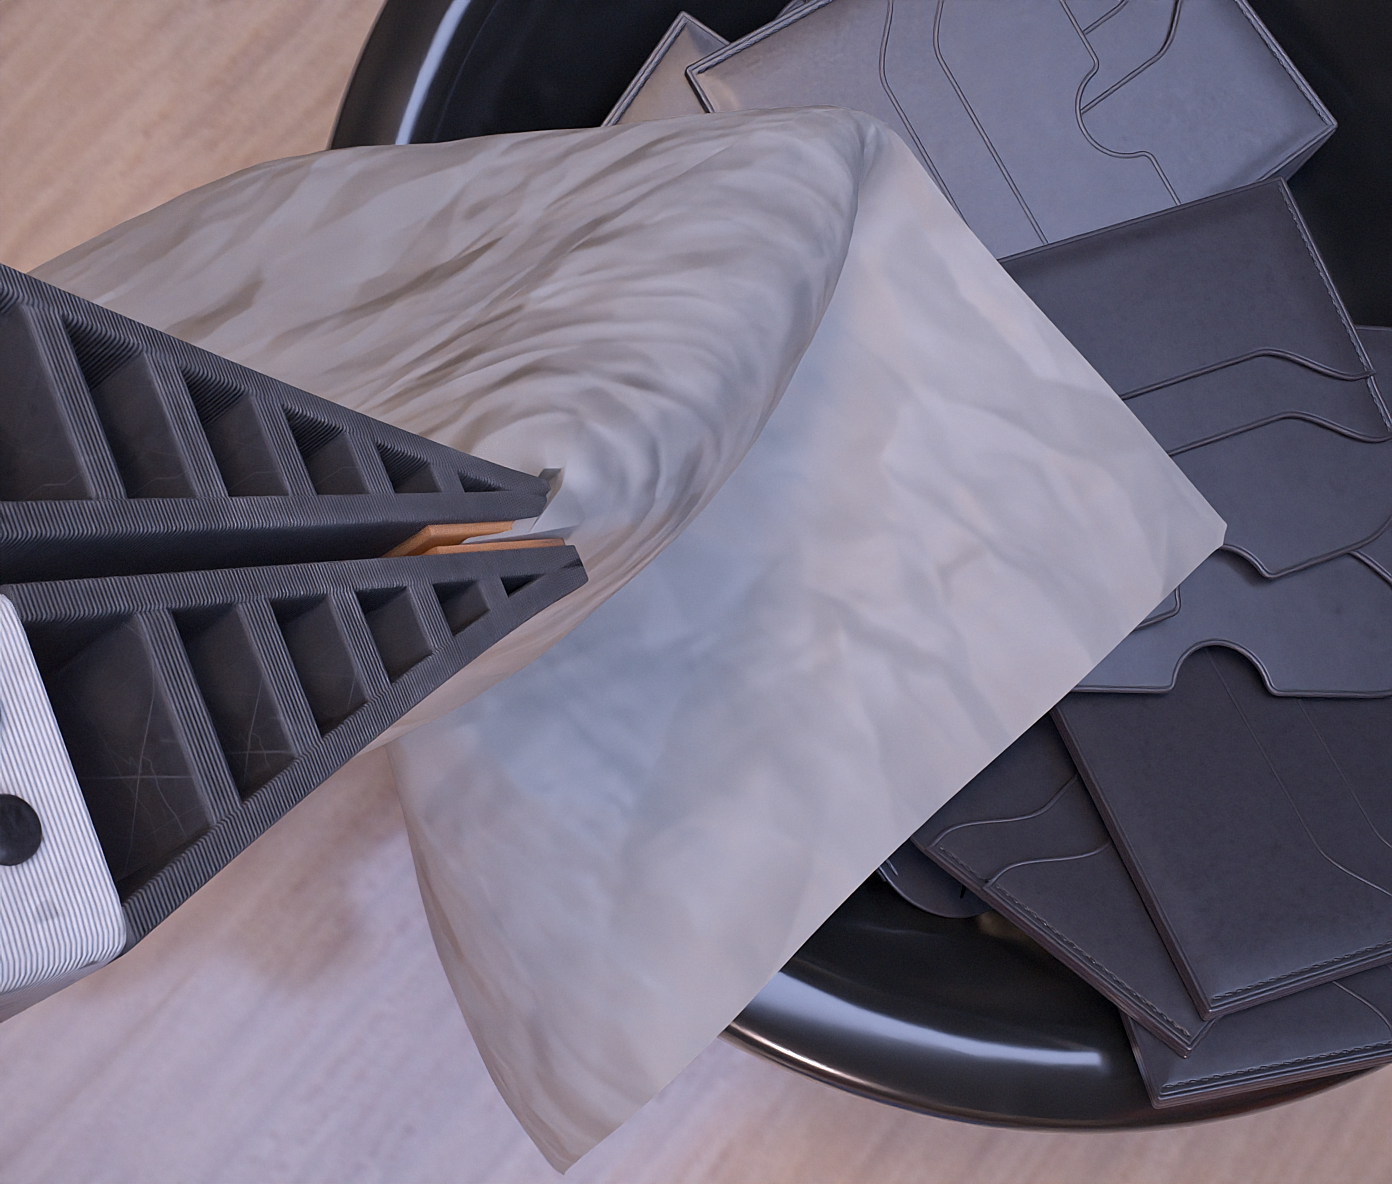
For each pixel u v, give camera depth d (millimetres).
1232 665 358
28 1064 394
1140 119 378
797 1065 322
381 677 143
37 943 107
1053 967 349
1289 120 381
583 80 382
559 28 368
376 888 413
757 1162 415
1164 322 360
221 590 133
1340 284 434
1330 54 417
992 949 352
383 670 144
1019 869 336
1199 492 355
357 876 412
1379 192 423
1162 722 347
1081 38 375
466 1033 410
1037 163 373
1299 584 358
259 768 134
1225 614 354
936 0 372
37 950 107
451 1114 407
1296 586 358
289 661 136
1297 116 381
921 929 352
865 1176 419
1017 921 332
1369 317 431
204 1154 397
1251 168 380
